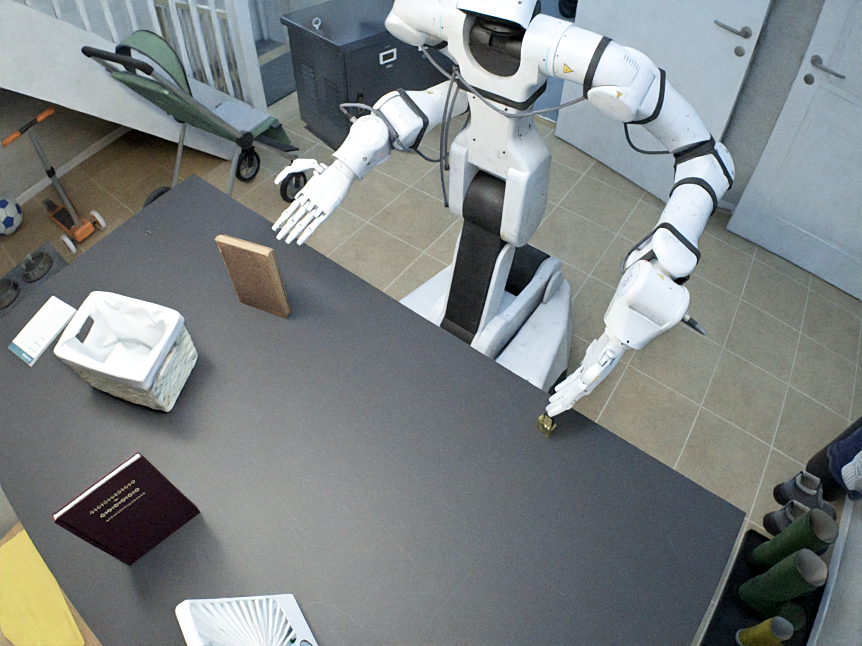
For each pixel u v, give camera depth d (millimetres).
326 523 825
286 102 3179
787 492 1586
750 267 2376
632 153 2635
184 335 946
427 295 1707
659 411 1880
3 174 2384
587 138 2813
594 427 948
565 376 1848
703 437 1810
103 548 672
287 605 704
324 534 813
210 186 1361
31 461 842
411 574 778
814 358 2038
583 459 908
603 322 2138
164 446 891
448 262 2322
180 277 1151
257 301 1077
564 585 769
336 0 2584
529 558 797
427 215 2511
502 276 1367
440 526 829
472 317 1430
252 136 2022
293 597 732
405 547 805
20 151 2421
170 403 935
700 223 842
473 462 903
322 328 1074
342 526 823
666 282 757
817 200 2120
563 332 1638
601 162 2845
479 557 798
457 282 1400
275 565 774
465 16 882
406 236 2418
